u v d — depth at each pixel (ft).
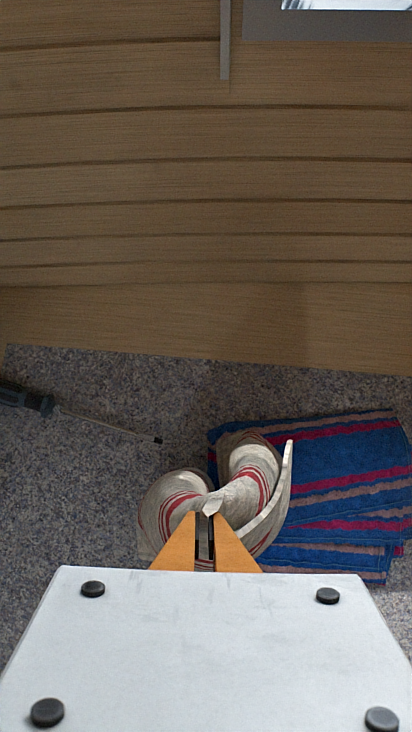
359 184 1.747
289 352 2.392
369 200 1.853
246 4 1.110
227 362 2.386
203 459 2.277
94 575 0.467
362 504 2.101
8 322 2.479
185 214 1.943
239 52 1.256
